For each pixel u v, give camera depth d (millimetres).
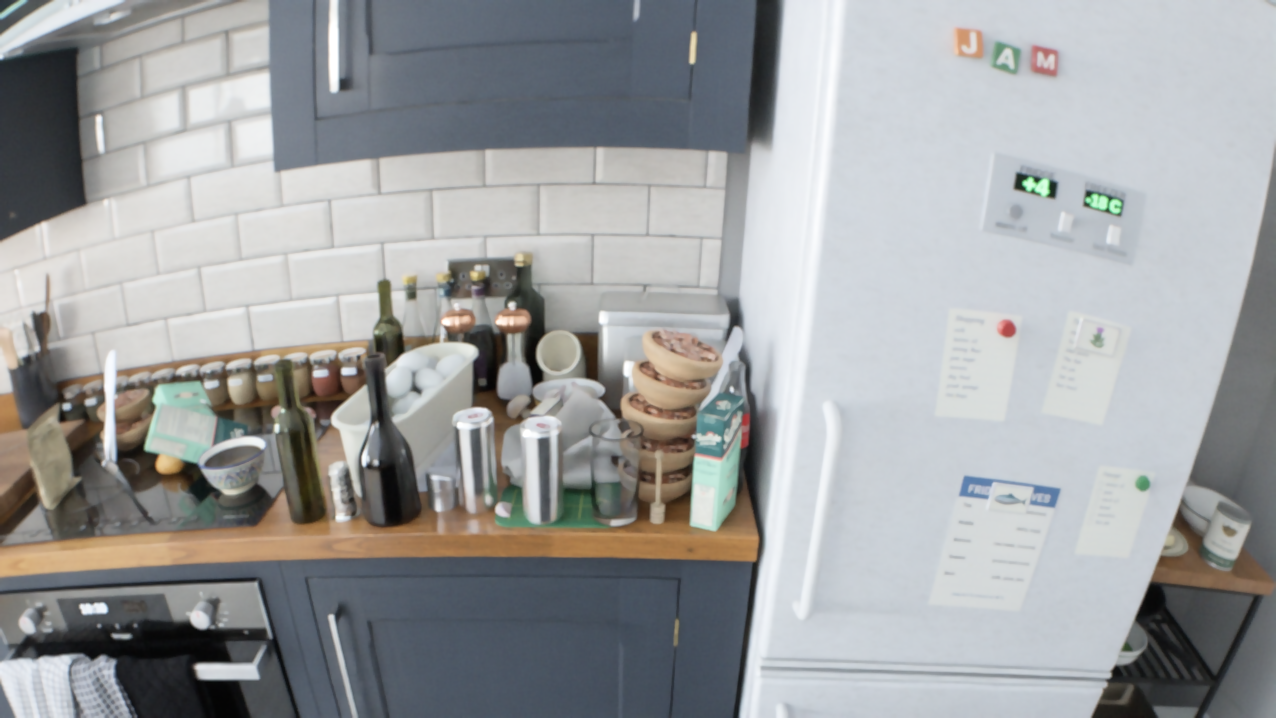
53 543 1145
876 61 693
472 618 1291
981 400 975
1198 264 822
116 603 1216
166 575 1203
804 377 961
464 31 913
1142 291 858
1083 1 608
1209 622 1925
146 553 1144
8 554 1124
